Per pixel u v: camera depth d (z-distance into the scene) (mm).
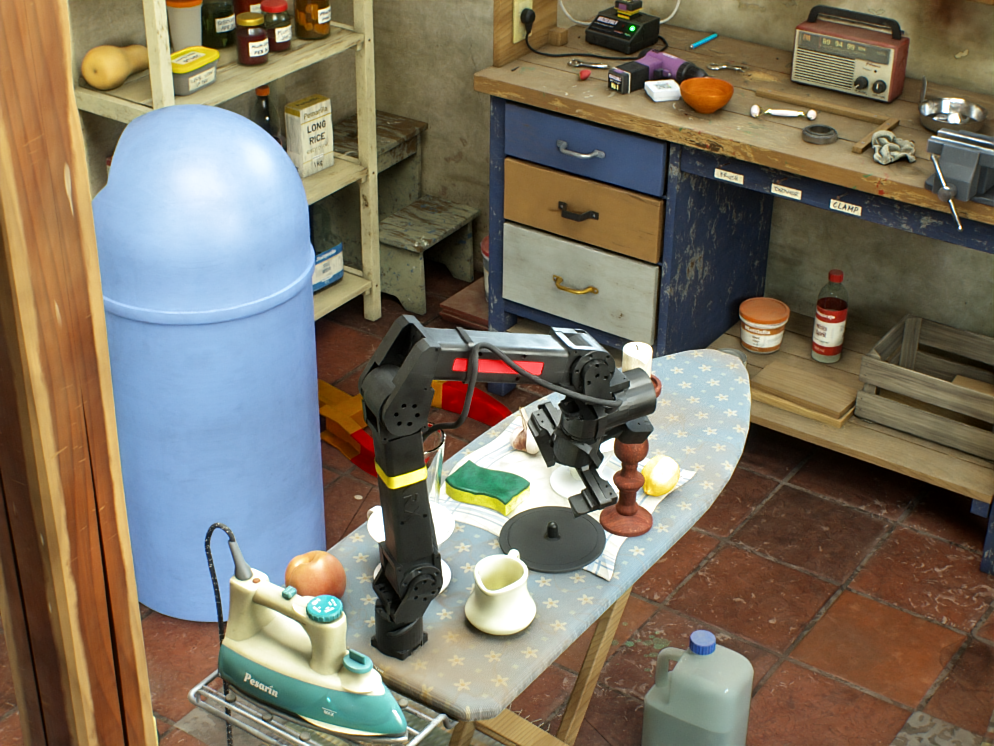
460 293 4813
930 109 3745
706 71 4003
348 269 4755
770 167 3617
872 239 4232
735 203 4121
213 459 3393
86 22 4019
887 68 3782
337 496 4015
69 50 1372
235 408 3349
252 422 3383
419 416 1965
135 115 3883
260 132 3302
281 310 3319
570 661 3504
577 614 2229
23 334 1424
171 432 3361
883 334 4330
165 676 3451
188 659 3498
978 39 3857
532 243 4113
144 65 4065
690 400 2702
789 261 4401
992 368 4190
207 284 3196
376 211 4612
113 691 1669
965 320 4177
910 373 3817
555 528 2349
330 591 2195
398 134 4776
